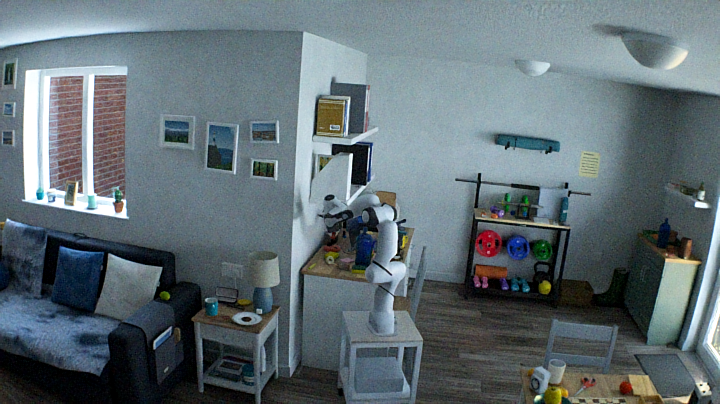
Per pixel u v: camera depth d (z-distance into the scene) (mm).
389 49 4250
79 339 2854
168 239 3500
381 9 1922
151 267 3270
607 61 2892
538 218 5026
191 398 3141
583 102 4998
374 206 3007
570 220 5255
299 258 3557
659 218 5071
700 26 1161
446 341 4242
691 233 4253
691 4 952
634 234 5156
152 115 3340
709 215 3887
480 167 5314
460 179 5158
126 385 2641
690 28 1242
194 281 3529
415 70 5233
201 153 3330
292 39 3084
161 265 3292
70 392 2707
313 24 2636
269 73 3149
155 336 2828
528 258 5411
